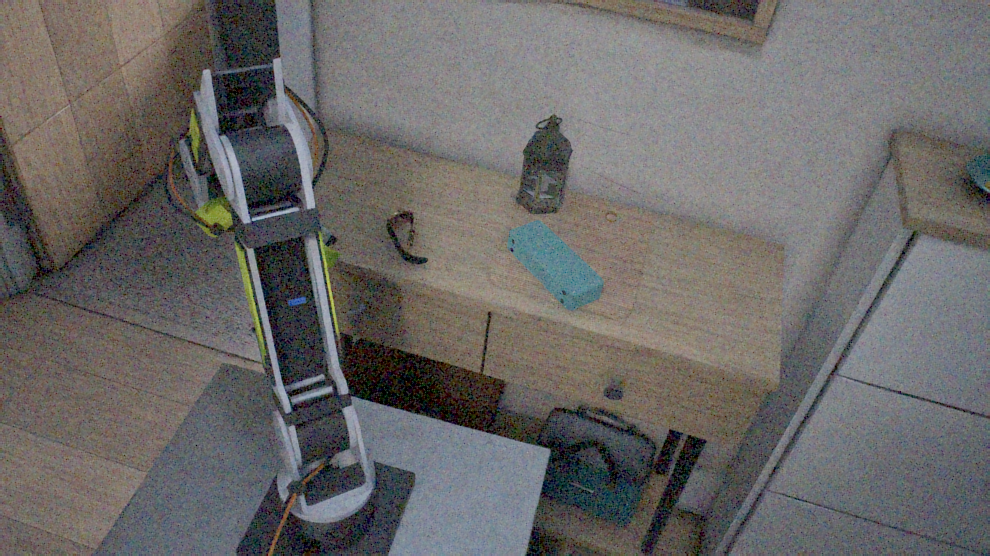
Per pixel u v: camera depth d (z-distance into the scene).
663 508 1.420
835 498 1.361
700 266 1.228
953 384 1.133
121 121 2.272
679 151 1.259
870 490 1.323
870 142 1.159
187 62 2.506
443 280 1.152
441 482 0.880
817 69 1.113
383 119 1.386
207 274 2.236
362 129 1.413
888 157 1.165
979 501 1.267
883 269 1.068
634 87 1.211
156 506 0.827
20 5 1.817
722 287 1.198
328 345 0.721
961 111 1.092
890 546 1.400
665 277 1.202
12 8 1.797
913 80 1.085
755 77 1.147
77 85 2.063
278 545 0.793
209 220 0.892
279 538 0.798
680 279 1.202
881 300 1.080
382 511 0.831
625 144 1.279
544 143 1.211
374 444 0.908
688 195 1.306
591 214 1.293
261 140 0.623
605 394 1.152
